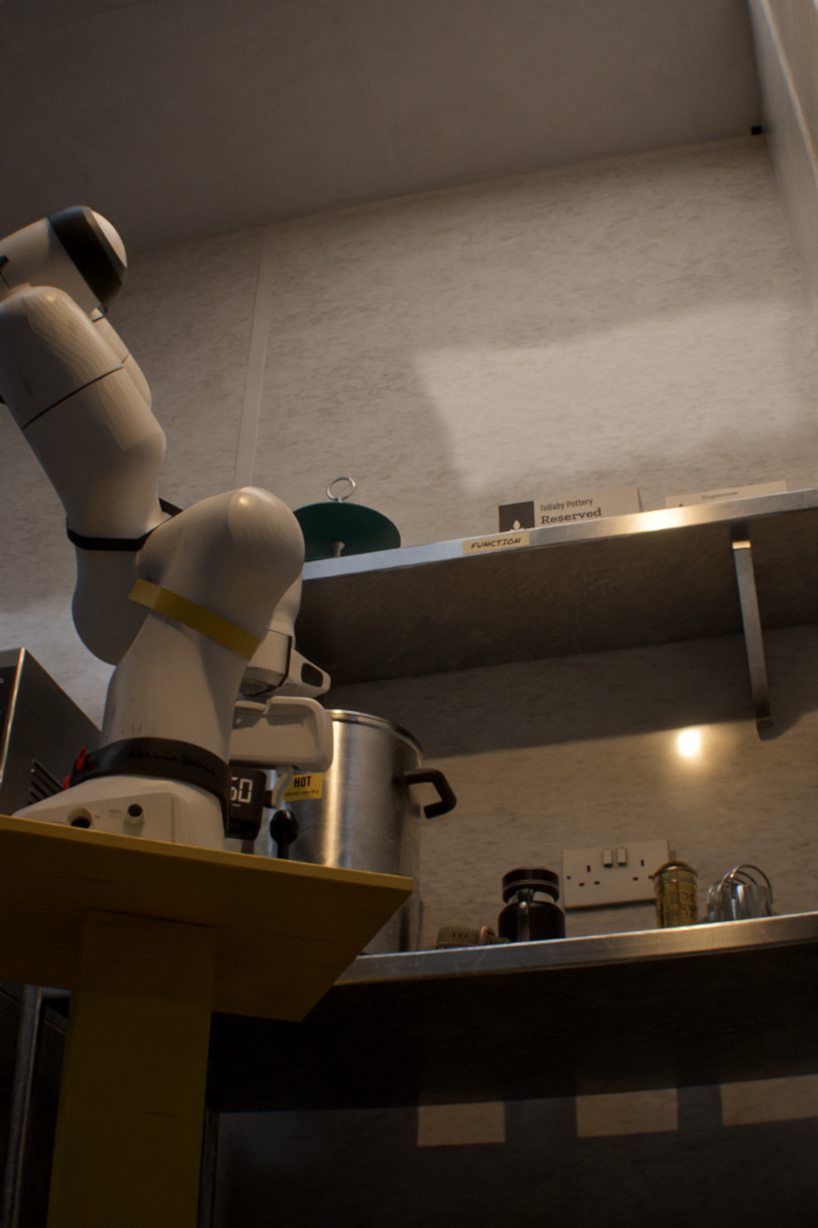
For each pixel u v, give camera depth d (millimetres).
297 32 2448
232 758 1551
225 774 1161
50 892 1026
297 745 1542
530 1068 1555
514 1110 1746
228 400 2586
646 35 2432
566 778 1986
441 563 1901
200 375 2645
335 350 2581
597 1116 1712
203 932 1065
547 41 2454
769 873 1825
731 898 1308
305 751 1537
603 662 2071
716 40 2432
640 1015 1386
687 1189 1629
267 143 2667
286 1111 1825
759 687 1896
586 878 1883
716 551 1864
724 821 1884
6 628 2432
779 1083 1670
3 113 2594
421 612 2000
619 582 1929
